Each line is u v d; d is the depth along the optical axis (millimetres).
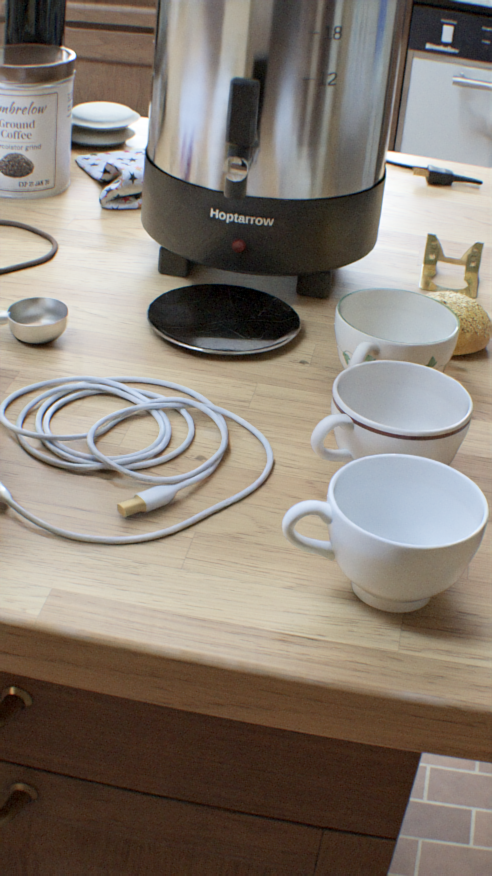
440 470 693
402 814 739
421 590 645
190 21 888
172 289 982
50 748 765
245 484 769
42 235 1072
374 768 720
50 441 787
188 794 764
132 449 792
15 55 1112
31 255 1039
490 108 2661
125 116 1287
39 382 845
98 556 693
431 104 2684
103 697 729
